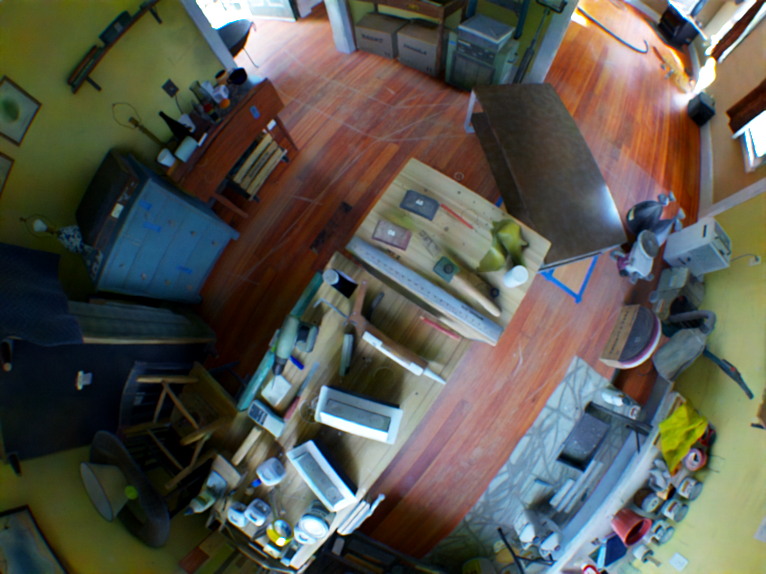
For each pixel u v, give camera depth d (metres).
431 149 1.909
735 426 0.717
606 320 1.687
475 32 1.381
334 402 0.816
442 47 1.783
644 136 1.956
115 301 1.057
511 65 1.697
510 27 1.394
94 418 0.718
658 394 1.491
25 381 0.298
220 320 1.729
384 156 1.905
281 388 0.883
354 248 0.953
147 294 1.215
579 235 1.332
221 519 0.913
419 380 0.890
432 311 1.142
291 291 1.756
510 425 1.592
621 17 2.415
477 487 1.522
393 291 0.939
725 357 1.034
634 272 1.498
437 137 1.927
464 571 1.309
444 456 1.568
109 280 0.905
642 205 1.627
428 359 0.901
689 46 2.398
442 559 1.408
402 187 1.001
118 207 0.827
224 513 0.785
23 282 0.371
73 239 0.717
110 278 0.908
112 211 0.802
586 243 1.325
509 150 1.418
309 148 1.935
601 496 1.364
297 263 1.786
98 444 0.583
